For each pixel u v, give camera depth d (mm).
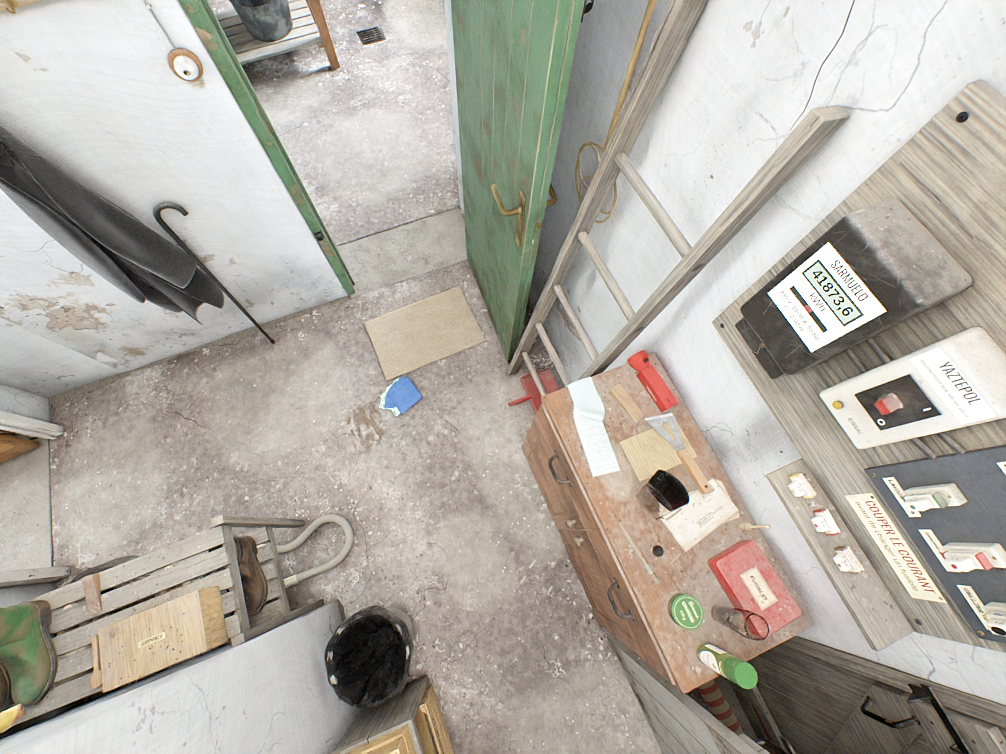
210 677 931
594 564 1336
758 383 882
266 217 1673
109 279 1470
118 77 1093
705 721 943
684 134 853
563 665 1695
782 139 666
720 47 707
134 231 1401
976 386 469
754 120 700
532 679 1679
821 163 622
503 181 1257
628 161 942
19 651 1115
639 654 1190
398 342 2216
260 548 1554
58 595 1245
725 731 883
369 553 1855
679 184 918
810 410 780
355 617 1452
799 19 578
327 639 1566
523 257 1308
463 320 2257
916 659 765
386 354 2189
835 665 1019
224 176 1455
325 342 2230
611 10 914
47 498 1954
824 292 578
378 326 2247
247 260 1831
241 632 1212
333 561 1809
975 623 609
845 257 534
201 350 2221
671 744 1360
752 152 725
